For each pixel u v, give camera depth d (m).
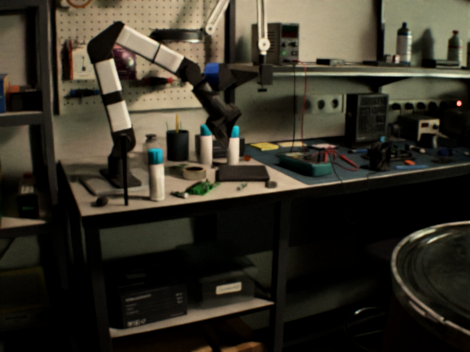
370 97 1.812
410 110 2.215
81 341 1.849
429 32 2.218
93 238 1.203
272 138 1.990
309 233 2.146
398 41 2.023
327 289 2.324
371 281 2.443
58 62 1.557
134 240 1.845
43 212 1.412
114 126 1.301
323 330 1.976
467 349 0.633
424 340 0.716
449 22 2.261
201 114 1.837
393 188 2.300
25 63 1.529
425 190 2.218
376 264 1.569
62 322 1.421
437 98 2.337
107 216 1.136
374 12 2.056
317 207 2.130
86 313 1.764
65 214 1.709
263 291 1.608
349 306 2.397
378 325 2.213
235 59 1.840
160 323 1.374
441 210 2.132
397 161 1.658
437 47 2.262
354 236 2.312
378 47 2.086
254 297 1.533
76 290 1.792
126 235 1.826
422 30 2.196
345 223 2.222
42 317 1.407
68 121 1.637
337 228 2.208
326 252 2.261
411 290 0.780
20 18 1.486
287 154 1.571
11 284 1.503
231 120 1.407
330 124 2.095
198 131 1.848
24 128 1.579
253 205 1.385
